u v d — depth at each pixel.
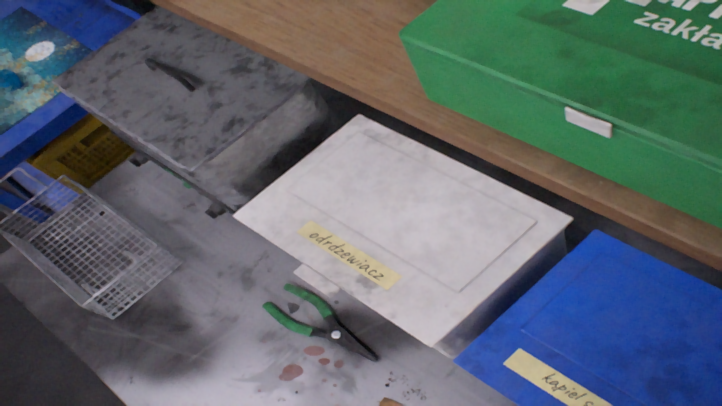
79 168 1.624
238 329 0.958
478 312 0.789
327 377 0.889
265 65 0.901
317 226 0.859
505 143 0.430
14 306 2.065
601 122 0.338
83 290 1.057
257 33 0.541
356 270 0.812
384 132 0.912
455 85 0.413
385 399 0.847
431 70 0.415
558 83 0.354
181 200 1.106
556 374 0.694
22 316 2.038
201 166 0.844
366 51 0.501
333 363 0.898
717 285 0.831
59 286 0.984
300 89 0.869
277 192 0.903
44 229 1.143
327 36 0.520
